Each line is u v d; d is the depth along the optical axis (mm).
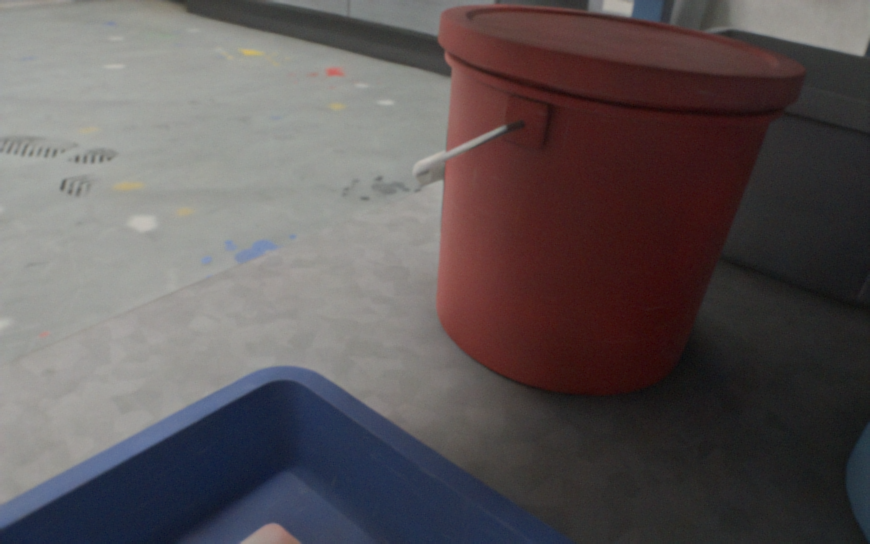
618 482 335
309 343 417
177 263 764
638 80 286
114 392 357
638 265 347
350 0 1855
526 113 316
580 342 374
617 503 323
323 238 550
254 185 994
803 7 1660
